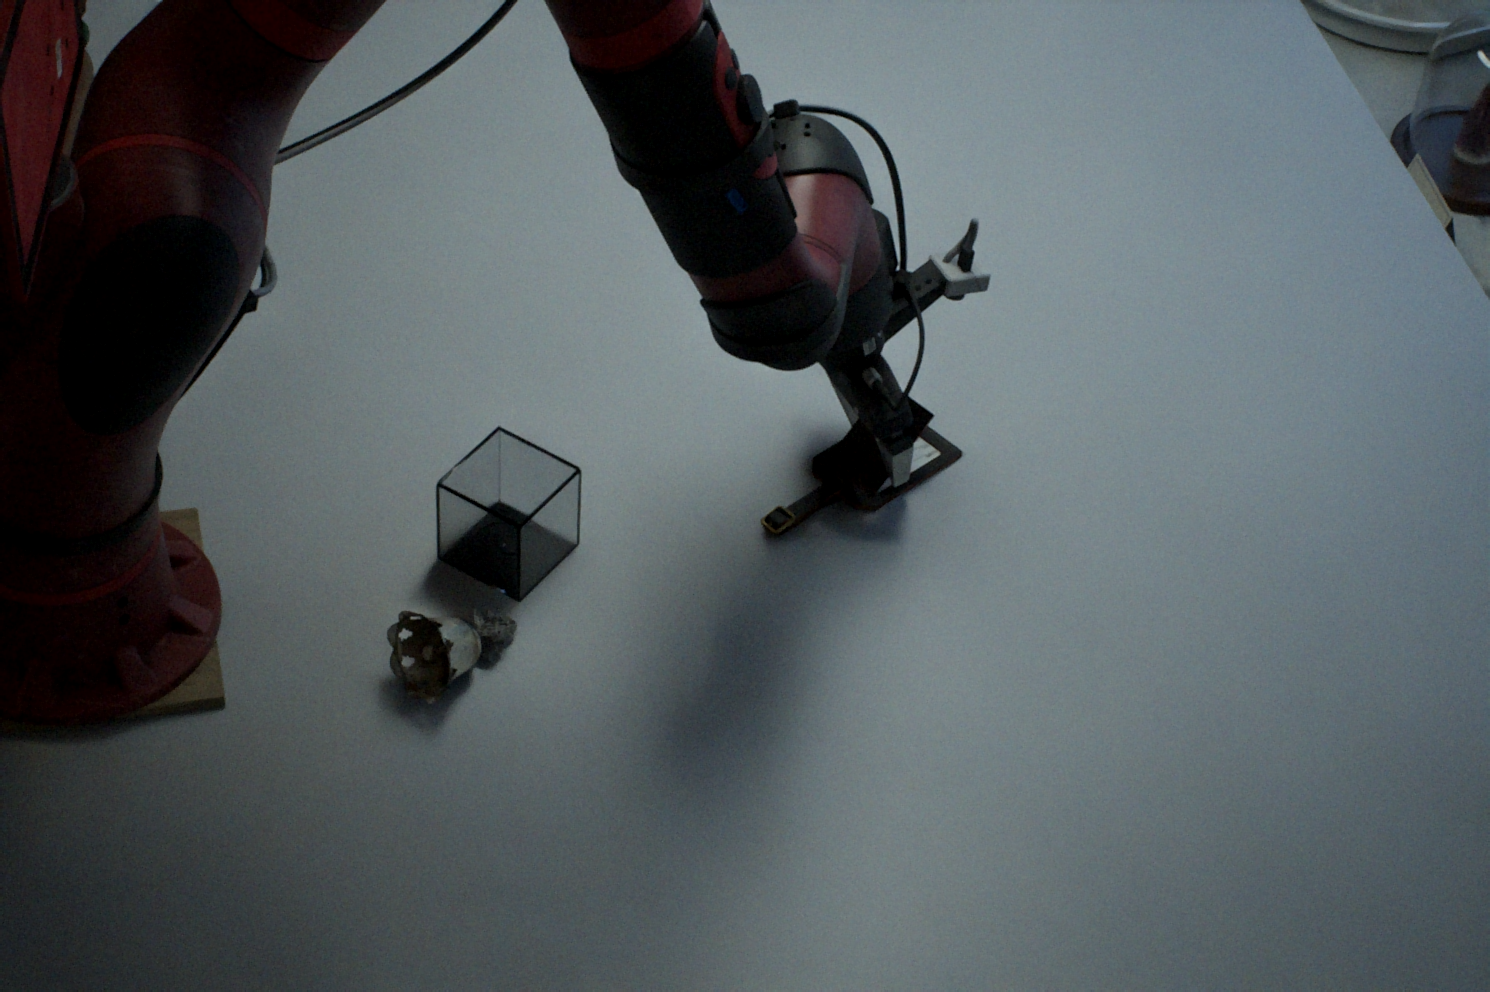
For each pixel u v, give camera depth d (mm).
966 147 2564
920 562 2191
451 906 1933
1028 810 2023
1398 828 2031
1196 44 2699
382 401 2282
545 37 2645
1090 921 1956
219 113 1905
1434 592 2201
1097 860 1994
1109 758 2062
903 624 2143
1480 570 2221
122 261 1817
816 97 2604
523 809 1996
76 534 1932
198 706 2039
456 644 2041
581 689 2078
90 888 1925
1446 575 2215
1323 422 2332
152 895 1924
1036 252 2465
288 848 1959
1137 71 2662
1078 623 2155
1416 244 2504
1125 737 2077
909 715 2079
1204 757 2068
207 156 1869
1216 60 2683
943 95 2618
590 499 2218
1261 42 2708
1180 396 2344
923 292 2152
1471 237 2879
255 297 1944
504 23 2656
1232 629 2160
